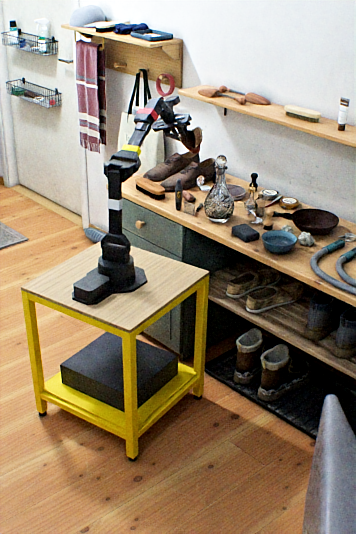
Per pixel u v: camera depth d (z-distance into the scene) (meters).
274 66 2.729
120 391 2.521
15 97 4.436
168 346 3.095
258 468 2.515
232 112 2.990
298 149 2.794
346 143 2.404
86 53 3.363
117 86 3.513
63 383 2.701
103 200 3.981
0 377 2.961
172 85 3.120
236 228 2.563
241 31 2.786
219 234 2.587
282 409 2.799
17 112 4.484
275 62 2.718
